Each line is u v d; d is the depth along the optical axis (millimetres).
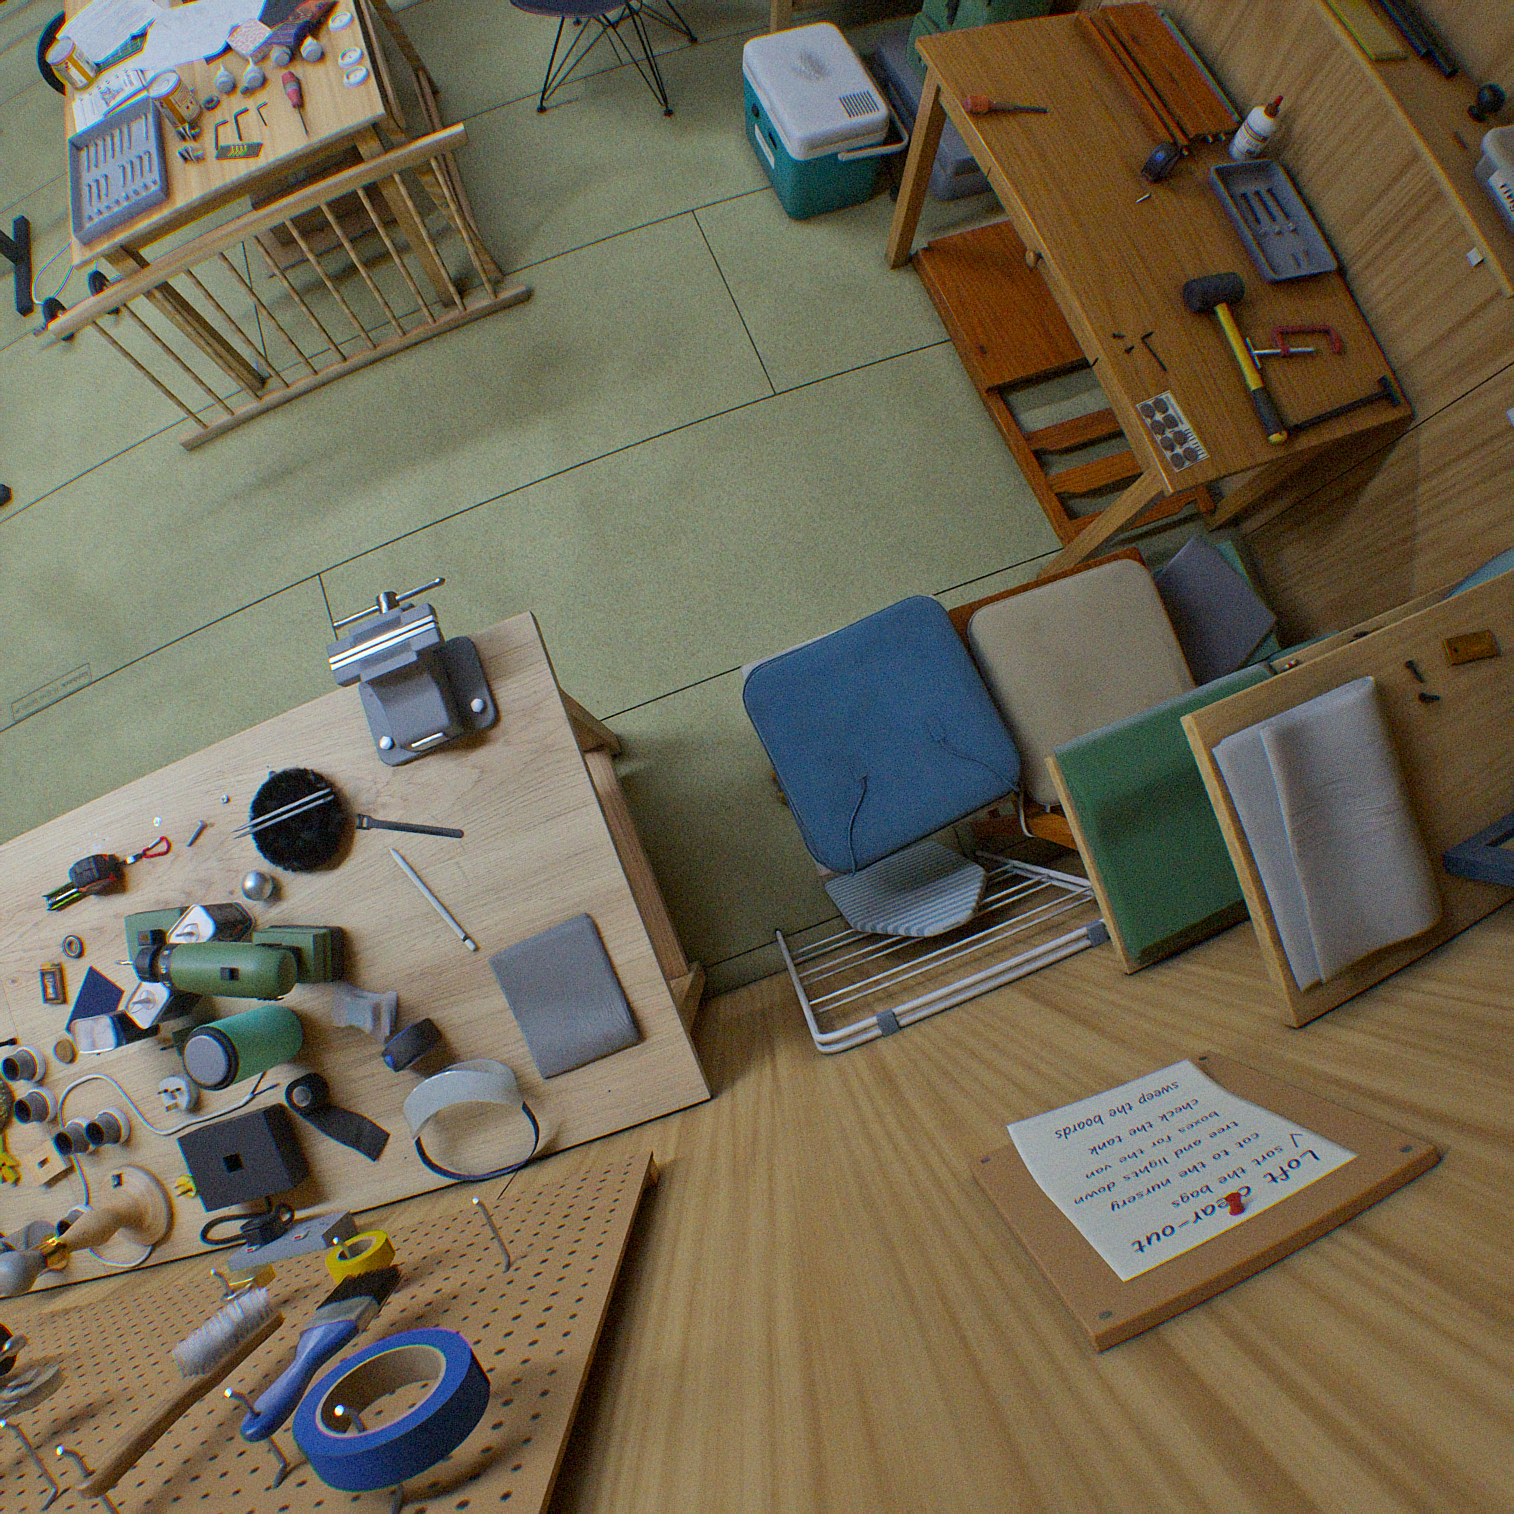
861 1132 836
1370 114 1196
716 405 2178
